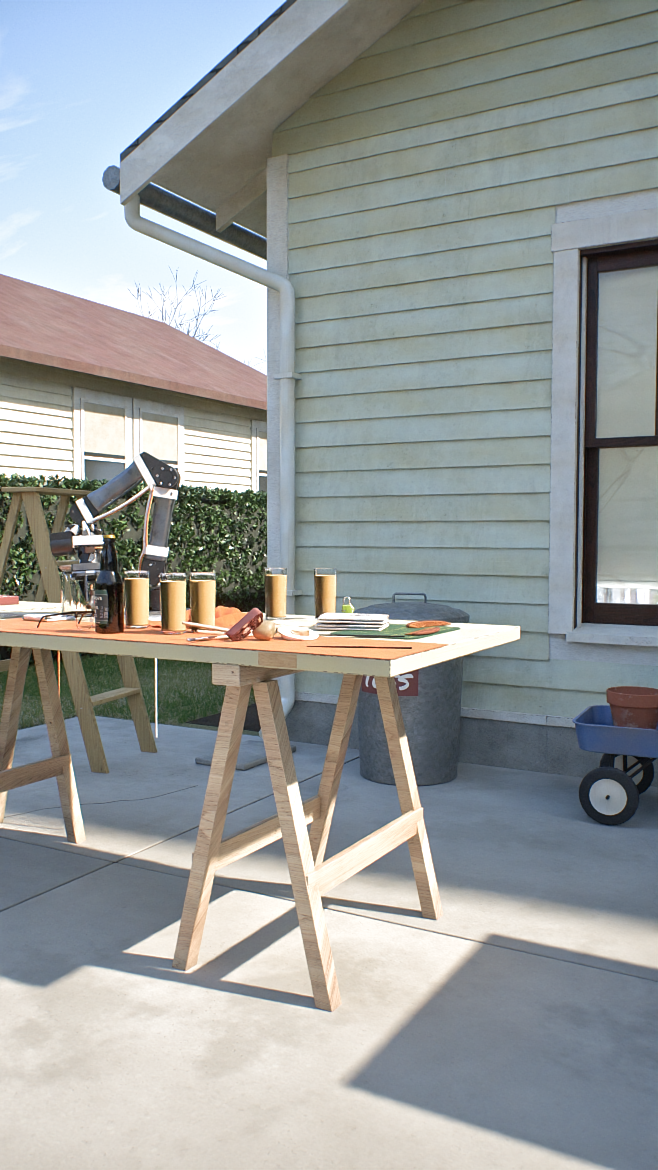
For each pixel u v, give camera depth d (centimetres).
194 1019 197.8
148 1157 154.0
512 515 404.6
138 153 430.7
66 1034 191.8
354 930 242.2
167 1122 163.2
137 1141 158.1
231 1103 168.6
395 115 422.4
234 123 438.7
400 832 241.5
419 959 225.8
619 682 386.5
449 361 416.0
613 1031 193.3
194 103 414.7
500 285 402.8
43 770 303.9
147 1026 194.9
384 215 427.3
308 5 385.5
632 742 326.4
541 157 392.1
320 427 448.4
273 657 193.7
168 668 675.4
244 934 239.7
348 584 444.7
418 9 414.4
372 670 182.9
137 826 327.8
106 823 331.1
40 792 370.5
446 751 384.2
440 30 410.0
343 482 443.6
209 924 245.8
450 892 268.1
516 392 401.7
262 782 386.0
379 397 432.9
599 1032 192.9
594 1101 169.4
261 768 408.9
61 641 221.9
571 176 386.8
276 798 205.0
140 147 430.0
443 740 382.5
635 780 363.9
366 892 268.0
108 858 295.5
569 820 335.6
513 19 395.4
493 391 406.7
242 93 402.6
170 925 245.1
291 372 442.9
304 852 204.0
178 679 651.8
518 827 327.5
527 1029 194.0
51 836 316.8
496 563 409.3
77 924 245.7
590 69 380.9
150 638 215.2
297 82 430.0
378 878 278.9
